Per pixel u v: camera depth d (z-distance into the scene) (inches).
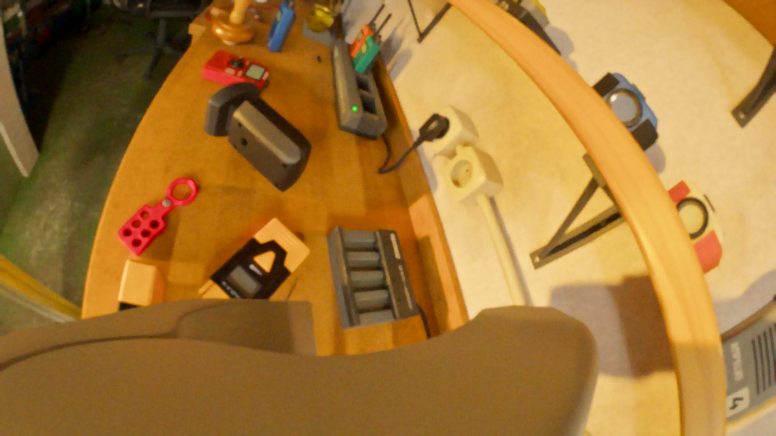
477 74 15.87
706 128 4.79
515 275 11.22
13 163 15.39
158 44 47.42
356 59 22.15
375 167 19.32
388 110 23.14
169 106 11.97
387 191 18.66
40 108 23.89
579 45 9.82
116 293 6.72
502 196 13.52
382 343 12.40
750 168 3.04
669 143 6.37
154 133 10.75
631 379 6.08
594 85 5.78
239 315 2.60
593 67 9.29
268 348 2.90
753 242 2.83
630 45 7.42
